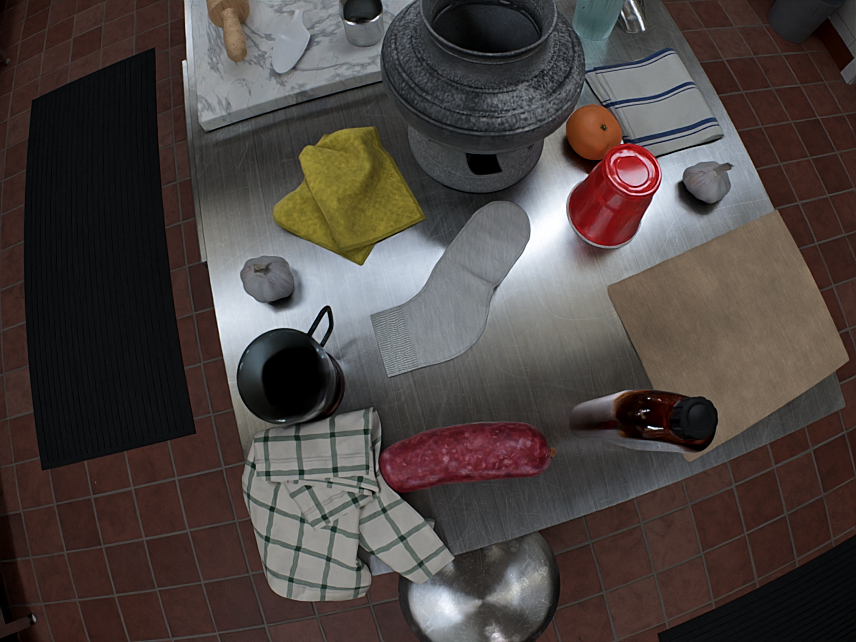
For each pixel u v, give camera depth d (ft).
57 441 4.681
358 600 4.374
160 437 4.697
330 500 1.698
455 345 1.878
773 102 5.504
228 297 1.936
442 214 1.998
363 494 1.710
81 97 5.615
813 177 5.273
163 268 5.077
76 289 5.044
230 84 2.061
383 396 1.849
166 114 5.518
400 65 1.500
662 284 1.925
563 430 1.815
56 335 4.933
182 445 4.692
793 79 5.599
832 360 1.847
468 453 1.615
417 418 1.831
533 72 1.452
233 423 4.740
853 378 4.746
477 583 2.940
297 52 2.076
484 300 1.893
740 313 1.896
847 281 4.990
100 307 4.995
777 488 4.519
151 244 5.139
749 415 1.807
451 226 1.987
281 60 2.066
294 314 1.918
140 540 4.487
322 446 1.732
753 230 1.973
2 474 4.604
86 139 5.462
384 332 1.892
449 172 1.961
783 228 1.976
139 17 5.918
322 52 2.087
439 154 1.942
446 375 1.863
